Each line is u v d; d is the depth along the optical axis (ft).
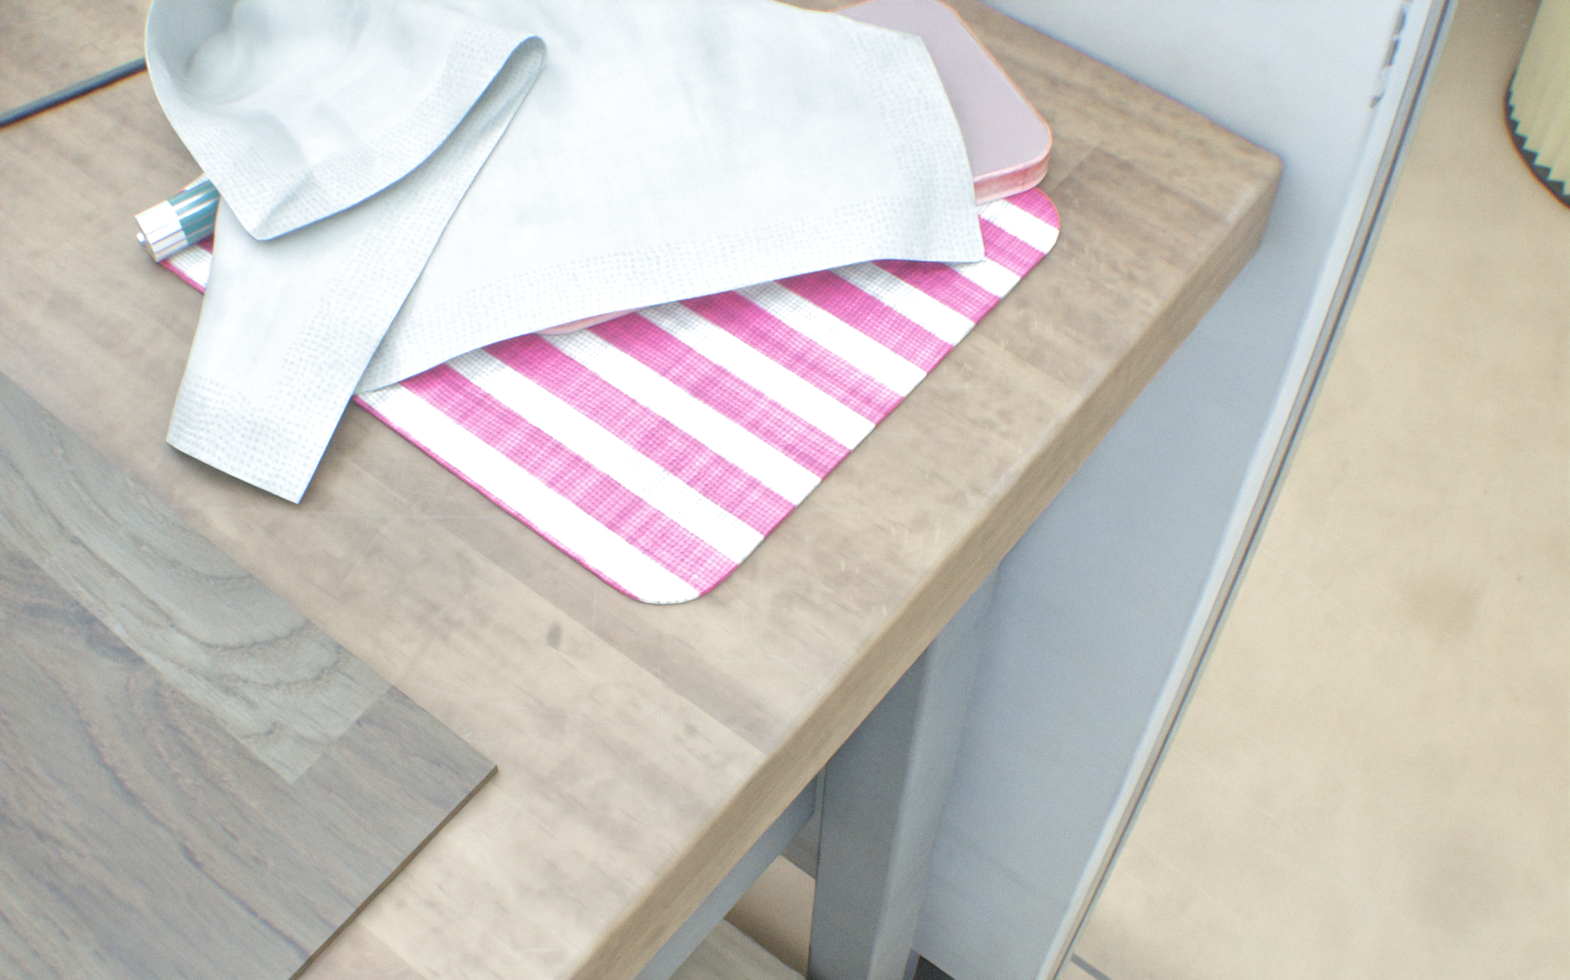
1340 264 1.693
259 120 1.506
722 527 1.351
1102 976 4.111
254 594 1.334
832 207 1.456
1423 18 1.404
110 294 1.519
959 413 1.406
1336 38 1.410
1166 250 1.490
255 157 1.454
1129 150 1.555
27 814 1.245
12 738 1.278
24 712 1.289
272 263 1.427
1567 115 5.198
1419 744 4.375
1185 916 4.176
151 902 1.206
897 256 1.432
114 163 1.609
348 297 1.434
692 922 2.586
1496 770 4.320
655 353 1.441
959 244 1.466
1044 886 3.086
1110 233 1.502
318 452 1.384
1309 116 1.500
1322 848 4.243
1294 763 4.370
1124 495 2.127
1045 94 1.597
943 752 2.535
